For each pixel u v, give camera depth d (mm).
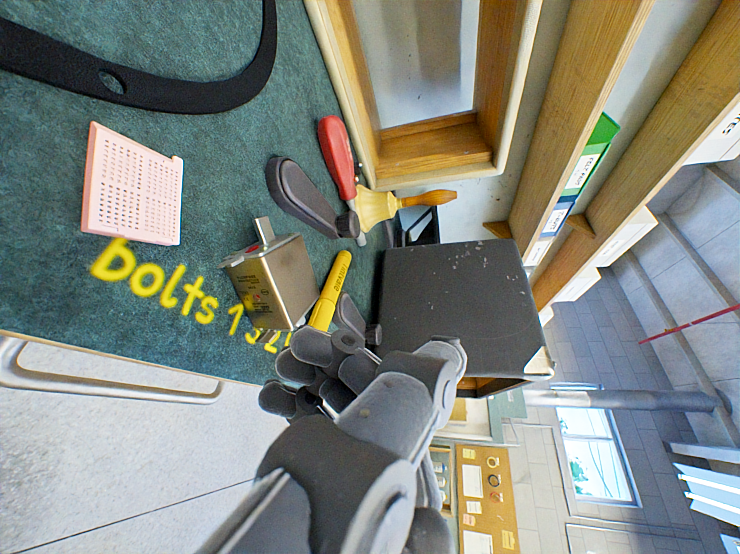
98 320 67
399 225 836
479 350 292
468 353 294
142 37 78
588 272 829
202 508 841
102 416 590
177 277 93
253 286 118
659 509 1713
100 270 67
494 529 1984
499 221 799
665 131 413
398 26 389
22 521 425
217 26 111
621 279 2796
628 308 2642
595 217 657
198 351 100
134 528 622
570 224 721
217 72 112
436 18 373
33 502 445
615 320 2623
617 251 671
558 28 358
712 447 1549
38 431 469
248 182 136
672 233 2008
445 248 394
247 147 135
